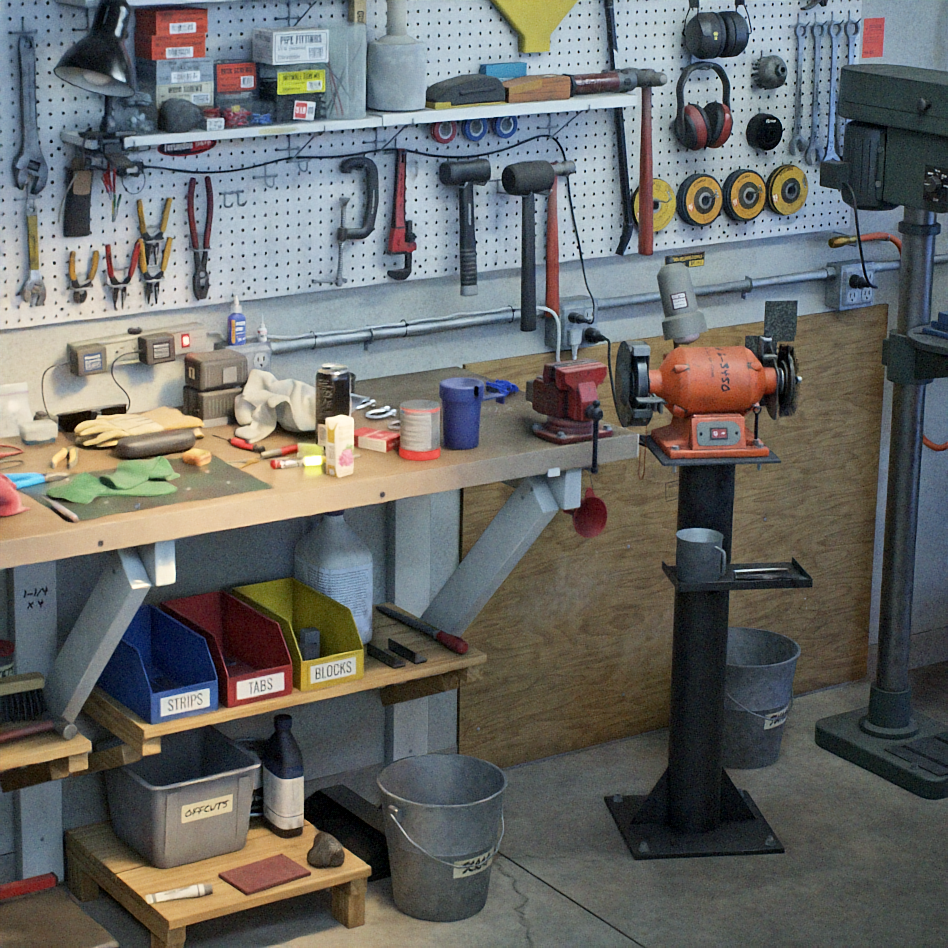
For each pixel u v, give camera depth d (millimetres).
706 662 4984
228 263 4735
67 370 4623
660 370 4871
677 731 5043
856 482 5802
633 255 5304
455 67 4922
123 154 4374
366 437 4468
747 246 5476
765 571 4883
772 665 5340
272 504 4184
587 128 5134
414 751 5221
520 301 5166
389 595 5124
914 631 6039
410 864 4672
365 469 4340
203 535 4865
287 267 4809
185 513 4094
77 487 4150
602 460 4560
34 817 4748
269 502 4180
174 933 4438
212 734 4819
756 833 5074
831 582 5828
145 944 4599
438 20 4876
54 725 4370
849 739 5481
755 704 5373
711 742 5033
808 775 5402
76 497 4130
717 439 4839
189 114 4467
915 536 5416
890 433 5381
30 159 4439
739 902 4789
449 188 4977
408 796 4830
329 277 4866
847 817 5185
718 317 5474
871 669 5977
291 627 4594
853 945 4615
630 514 5441
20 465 4350
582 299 5198
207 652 4496
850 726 5557
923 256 5245
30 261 4483
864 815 5195
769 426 5611
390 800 4658
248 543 4926
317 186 4806
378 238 4910
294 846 4722
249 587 4800
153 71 4478
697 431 4838
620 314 5320
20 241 4487
